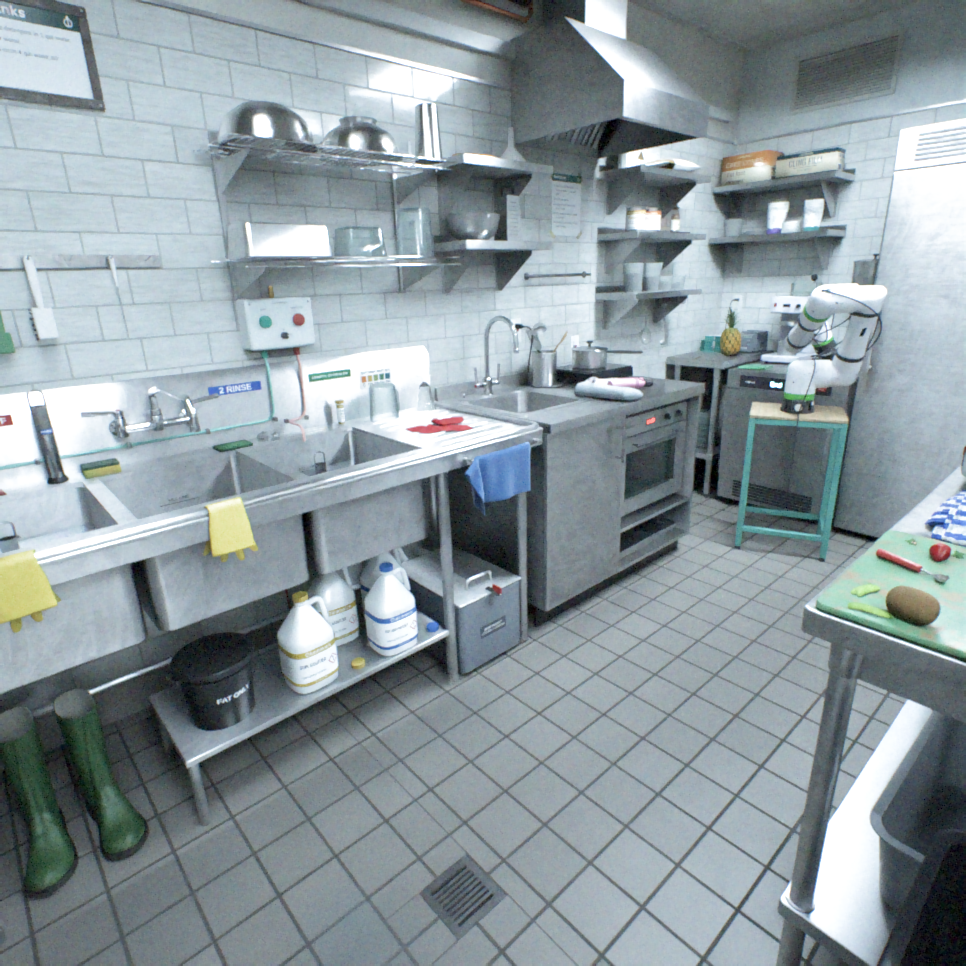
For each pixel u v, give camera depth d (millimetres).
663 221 3558
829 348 2939
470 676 2247
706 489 3920
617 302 3294
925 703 1004
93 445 1808
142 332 1876
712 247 3981
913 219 2761
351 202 2240
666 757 1842
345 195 2219
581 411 2392
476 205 2625
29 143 1603
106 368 1833
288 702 1784
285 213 2088
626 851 1547
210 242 1950
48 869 1489
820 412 2970
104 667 2016
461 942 1347
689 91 2583
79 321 1762
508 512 2504
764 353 3935
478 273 2714
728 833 1587
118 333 1834
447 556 2043
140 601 1632
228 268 2005
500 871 1505
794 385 2939
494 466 1962
